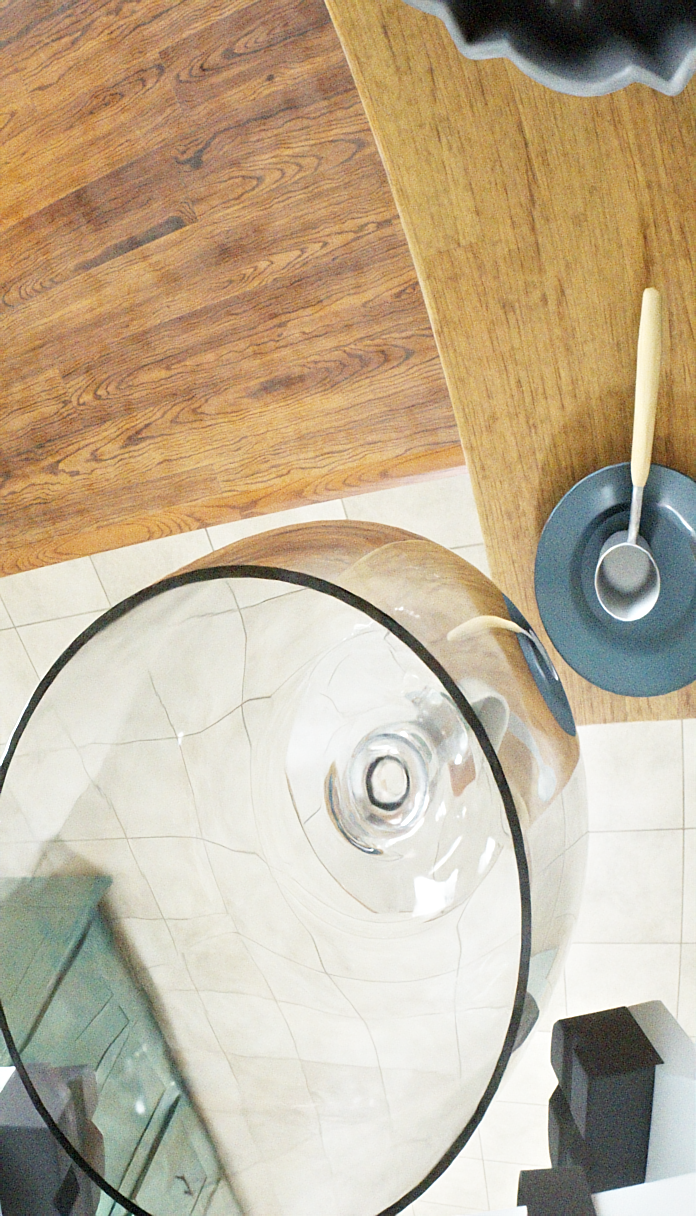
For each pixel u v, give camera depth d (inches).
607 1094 3.04
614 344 16.49
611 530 18.81
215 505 67.70
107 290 61.85
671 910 62.33
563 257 16.17
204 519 68.96
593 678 20.85
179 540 71.66
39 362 68.75
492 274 17.43
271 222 52.36
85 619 82.47
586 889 66.86
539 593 20.58
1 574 84.81
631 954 67.30
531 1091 84.52
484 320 18.17
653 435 17.00
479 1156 95.95
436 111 16.01
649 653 19.59
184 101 50.40
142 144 53.70
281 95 46.93
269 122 48.40
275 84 46.70
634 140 13.68
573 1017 3.54
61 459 73.31
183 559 72.54
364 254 50.18
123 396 66.57
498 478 20.18
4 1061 91.84
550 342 17.46
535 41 12.31
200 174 52.94
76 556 78.57
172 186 54.47
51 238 61.59
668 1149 2.85
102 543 76.01
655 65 10.70
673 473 16.66
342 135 46.42
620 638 20.09
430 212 17.46
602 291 16.02
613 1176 3.05
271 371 58.73
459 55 14.96
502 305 17.70
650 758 56.87
